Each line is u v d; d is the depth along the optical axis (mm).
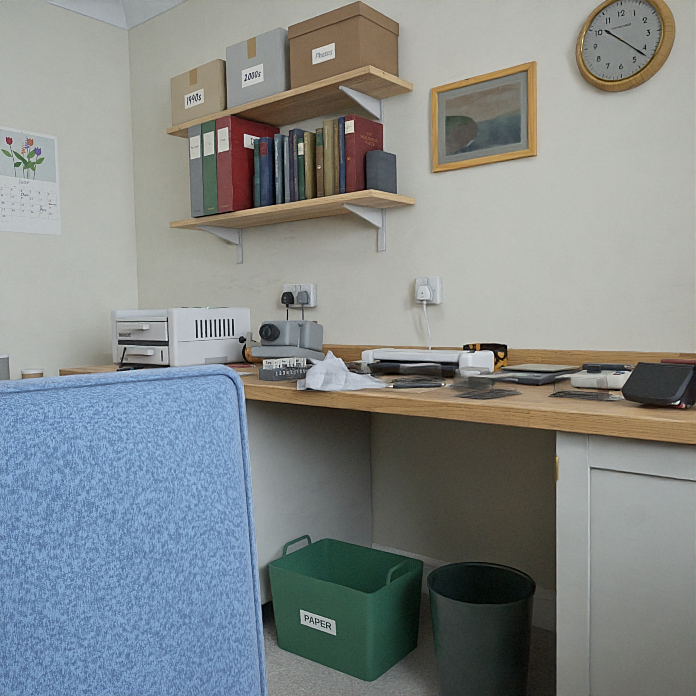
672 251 1707
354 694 1659
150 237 3131
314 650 1808
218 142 2398
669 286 1717
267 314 2662
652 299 1744
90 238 3030
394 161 2119
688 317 1693
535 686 1679
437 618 1569
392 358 1879
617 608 1184
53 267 2902
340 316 2422
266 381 1775
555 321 1913
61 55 2909
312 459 2123
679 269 1699
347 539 2266
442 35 2092
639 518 1151
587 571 1207
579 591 1219
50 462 502
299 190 2212
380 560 1970
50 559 503
